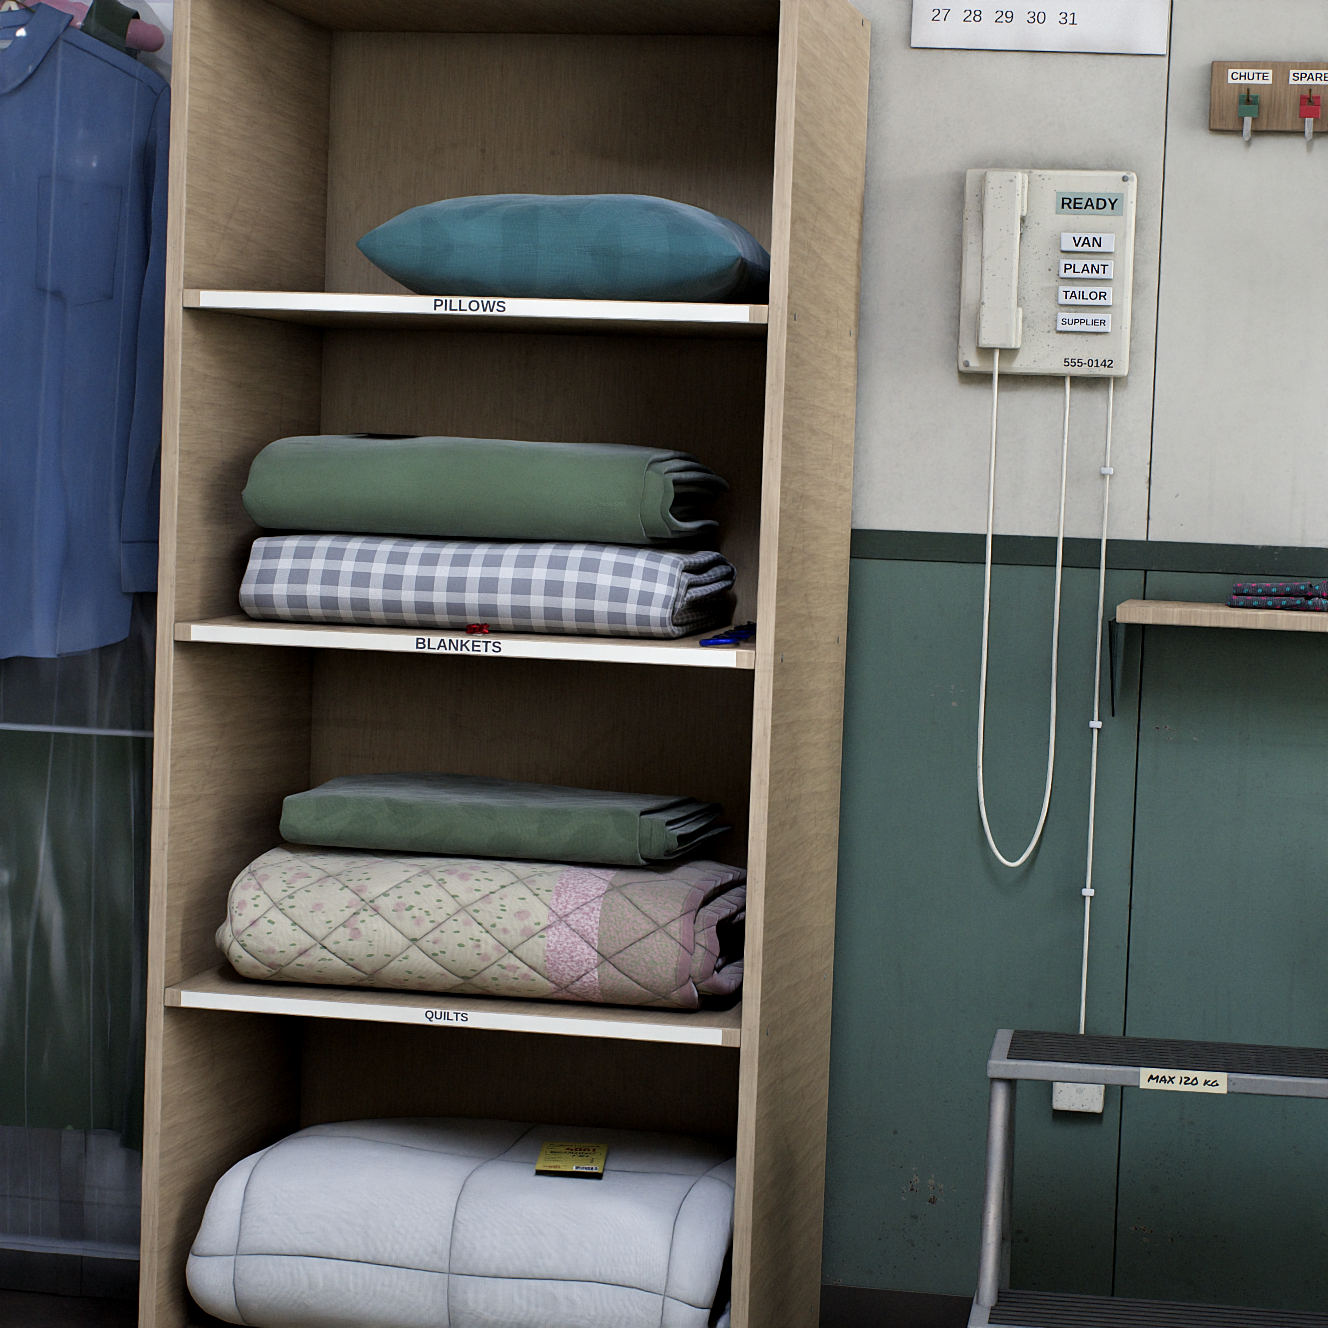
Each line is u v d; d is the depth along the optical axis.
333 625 3.658
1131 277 3.882
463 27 3.971
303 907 3.621
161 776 3.618
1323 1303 3.933
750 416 3.980
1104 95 3.905
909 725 3.993
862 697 4.003
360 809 3.684
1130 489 3.925
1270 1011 3.926
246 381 3.804
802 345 3.559
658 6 3.720
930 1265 4.025
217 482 3.723
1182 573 3.918
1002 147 3.932
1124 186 3.870
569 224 3.557
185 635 3.603
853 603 3.998
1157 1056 3.546
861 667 4.001
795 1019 3.739
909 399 3.971
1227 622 3.721
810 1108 3.883
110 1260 4.237
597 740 4.040
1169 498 3.916
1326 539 3.882
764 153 3.959
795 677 3.621
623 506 3.560
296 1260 3.641
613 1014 3.567
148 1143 3.645
